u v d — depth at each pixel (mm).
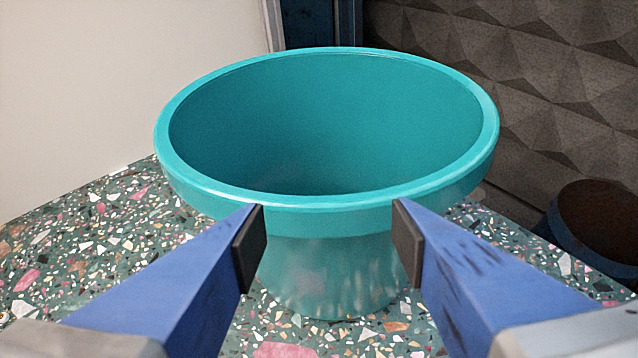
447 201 209
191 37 687
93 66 579
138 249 543
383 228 200
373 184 540
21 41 457
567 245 937
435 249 66
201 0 649
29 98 521
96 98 619
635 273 807
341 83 437
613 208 1125
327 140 503
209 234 79
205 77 353
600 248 1230
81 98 597
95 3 512
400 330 414
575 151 1261
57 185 650
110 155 710
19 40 453
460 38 1442
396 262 298
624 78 962
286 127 471
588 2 928
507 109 1448
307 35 1549
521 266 55
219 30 721
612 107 1050
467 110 312
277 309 450
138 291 52
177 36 664
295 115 464
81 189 685
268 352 395
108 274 496
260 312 446
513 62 1300
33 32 464
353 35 1486
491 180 1769
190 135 328
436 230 76
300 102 453
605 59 991
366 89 434
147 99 701
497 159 1665
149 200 649
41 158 595
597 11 914
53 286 469
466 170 204
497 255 61
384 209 189
